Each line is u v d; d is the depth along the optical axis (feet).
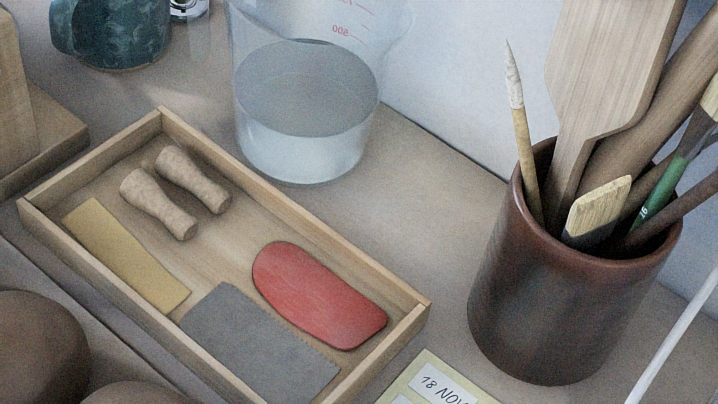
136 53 2.443
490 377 2.016
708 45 1.597
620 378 2.048
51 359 1.675
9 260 2.028
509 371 2.007
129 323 2.006
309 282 2.082
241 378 1.928
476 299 2.017
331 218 2.245
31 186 2.211
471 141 2.403
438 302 2.124
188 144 2.284
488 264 1.927
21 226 2.136
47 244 2.091
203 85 2.483
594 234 1.702
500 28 2.132
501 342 1.965
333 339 1.996
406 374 1.994
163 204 2.119
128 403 1.558
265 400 1.902
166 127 2.309
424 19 2.271
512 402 1.983
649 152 1.754
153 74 2.490
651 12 1.626
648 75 1.651
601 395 2.016
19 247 2.100
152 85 2.464
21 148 2.116
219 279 2.078
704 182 1.691
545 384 2.001
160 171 2.198
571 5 1.762
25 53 2.489
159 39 2.473
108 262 2.071
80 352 1.740
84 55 2.348
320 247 2.151
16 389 1.637
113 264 2.069
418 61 2.366
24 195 2.078
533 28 2.071
